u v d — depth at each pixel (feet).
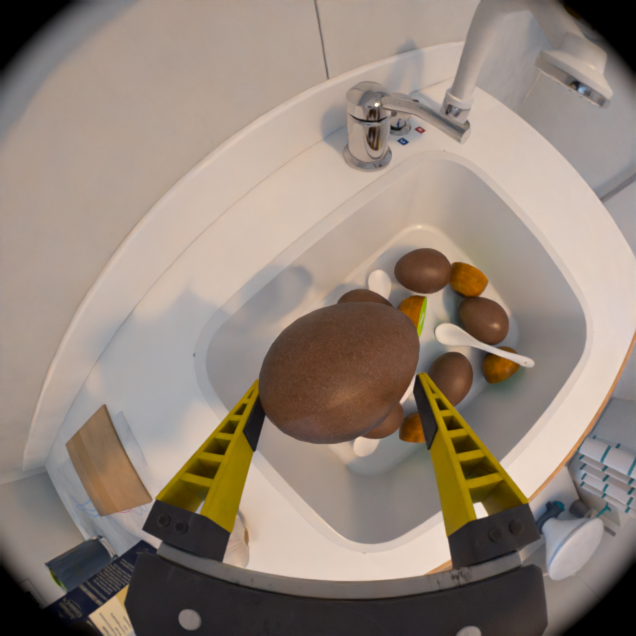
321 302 1.079
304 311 1.070
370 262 1.070
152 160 0.461
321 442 0.282
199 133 0.492
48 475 0.888
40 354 0.536
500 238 0.755
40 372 0.573
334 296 1.077
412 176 0.731
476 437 0.211
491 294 0.966
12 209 0.223
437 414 0.255
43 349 0.540
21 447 0.614
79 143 0.273
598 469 1.375
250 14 0.252
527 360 0.701
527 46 0.594
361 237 0.867
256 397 0.327
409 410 0.967
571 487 2.119
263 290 0.734
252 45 0.338
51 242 0.375
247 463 0.268
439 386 0.809
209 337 0.724
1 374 0.382
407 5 0.325
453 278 0.896
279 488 0.633
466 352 0.957
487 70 0.792
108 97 0.244
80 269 0.514
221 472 0.210
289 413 0.263
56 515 0.716
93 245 0.503
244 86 0.442
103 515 0.717
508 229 0.694
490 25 0.225
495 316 0.783
